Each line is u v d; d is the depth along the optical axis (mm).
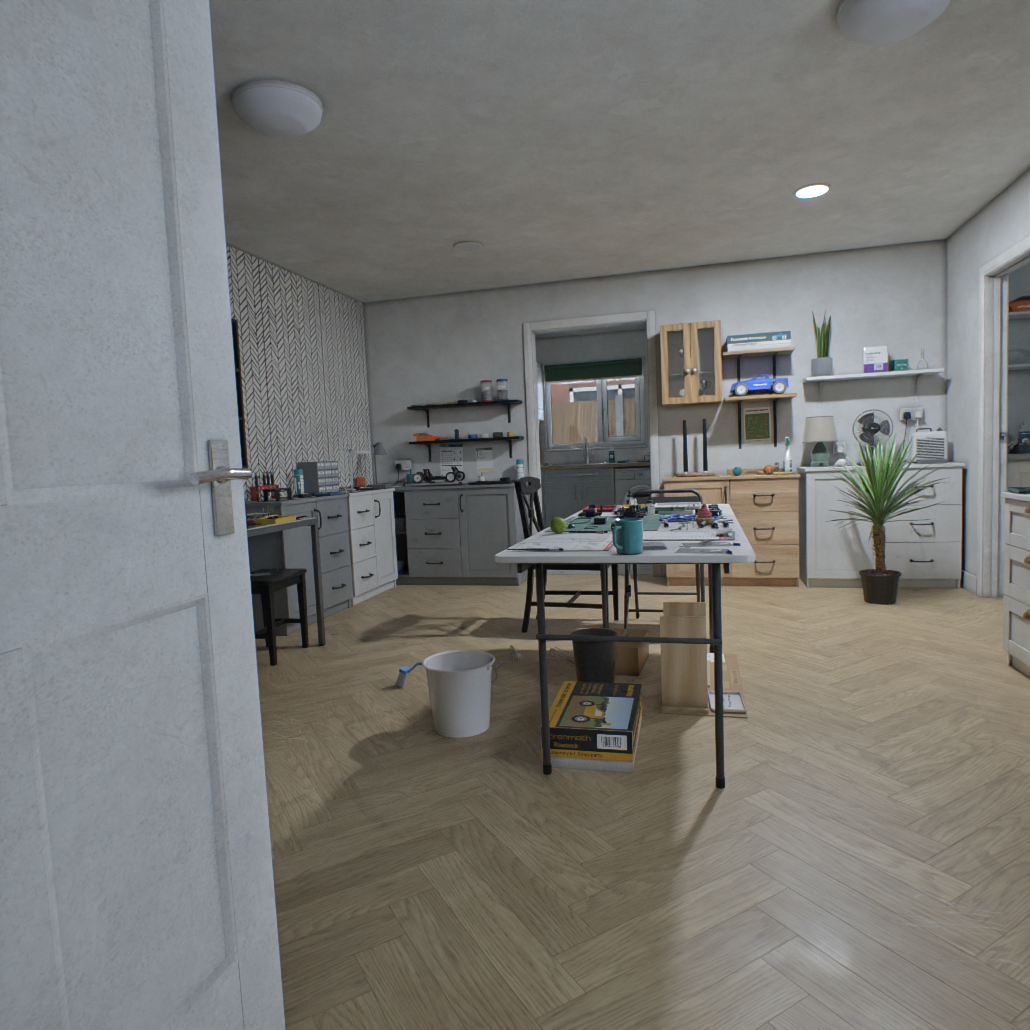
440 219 4057
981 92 2816
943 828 1808
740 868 1677
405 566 6170
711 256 5085
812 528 4877
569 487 7800
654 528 2540
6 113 765
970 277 4469
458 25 2243
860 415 5127
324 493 4698
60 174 830
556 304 5647
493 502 5481
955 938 1405
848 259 5056
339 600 4765
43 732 794
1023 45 2484
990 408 4288
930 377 4984
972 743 2303
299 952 1452
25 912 757
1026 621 2862
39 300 801
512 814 1981
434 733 2597
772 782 2101
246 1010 1115
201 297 1052
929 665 3122
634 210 4046
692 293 5363
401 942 1470
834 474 4808
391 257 4767
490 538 5514
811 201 4016
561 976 1354
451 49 2374
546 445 8419
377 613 4717
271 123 2643
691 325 5139
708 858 1725
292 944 1477
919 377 5002
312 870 1747
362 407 6050
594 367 8167
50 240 816
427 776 2244
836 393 5157
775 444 5298
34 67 799
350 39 2292
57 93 828
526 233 4381
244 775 1125
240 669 1122
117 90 916
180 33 1017
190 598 1017
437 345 5946
